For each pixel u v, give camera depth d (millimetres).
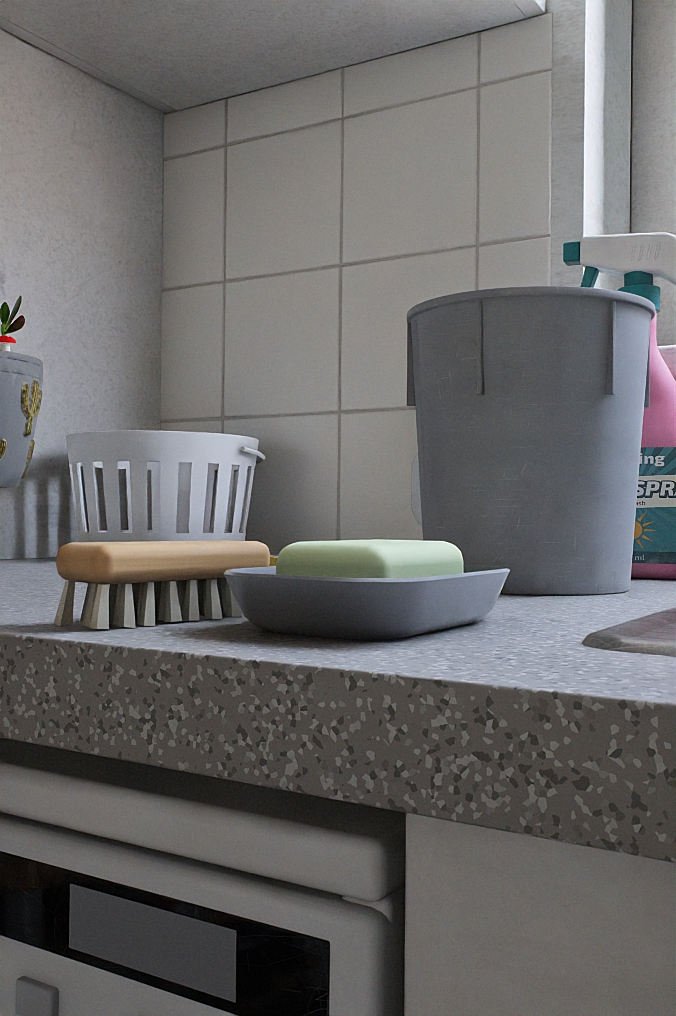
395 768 292
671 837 251
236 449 942
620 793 258
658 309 773
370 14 926
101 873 399
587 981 302
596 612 490
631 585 688
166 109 1148
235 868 369
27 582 656
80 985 404
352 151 1028
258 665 318
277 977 353
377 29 954
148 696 342
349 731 300
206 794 393
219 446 925
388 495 1001
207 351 1124
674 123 1008
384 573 380
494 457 593
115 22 946
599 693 265
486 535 598
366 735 297
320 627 371
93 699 356
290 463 1063
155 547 411
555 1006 307
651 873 292
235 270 1105
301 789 309
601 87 946
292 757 311
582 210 903
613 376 587
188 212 1141
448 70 972
